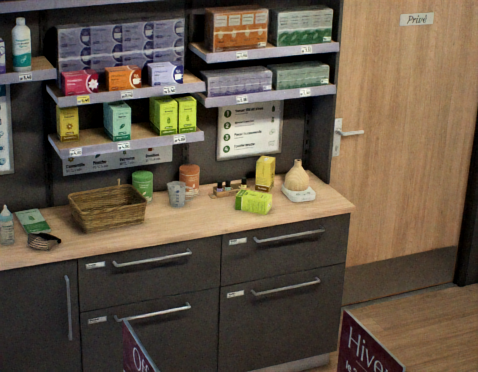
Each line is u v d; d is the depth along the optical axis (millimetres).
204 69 4206
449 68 4869
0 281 3713
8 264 3687
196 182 4287
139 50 3950
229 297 4198
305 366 4635
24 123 3961
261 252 4175
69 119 3902
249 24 3991
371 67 4669
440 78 4870
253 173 4520
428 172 5079
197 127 4138
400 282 5305
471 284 5466
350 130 4763
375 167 4918
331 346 4564
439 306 5233
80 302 3900
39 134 4007
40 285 3793
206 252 4057
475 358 4770
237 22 3964
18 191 4067
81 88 3796
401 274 5284
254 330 4330
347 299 5190
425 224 5214
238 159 4457
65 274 3821
